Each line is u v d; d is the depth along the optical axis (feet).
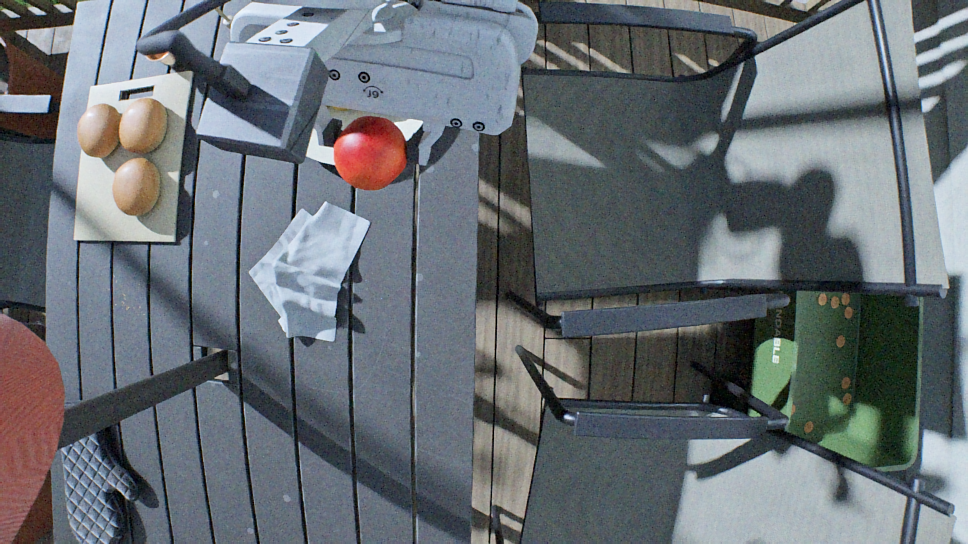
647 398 4.481
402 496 2.124
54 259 2.157
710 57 4.596
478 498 4.449
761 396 3.586
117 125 2.080
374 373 2.144
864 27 1.808
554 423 3.072
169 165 2.148
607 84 3.190
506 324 4.505
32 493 0.451
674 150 3.254
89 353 2.141
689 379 4.489
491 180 4.548
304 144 0.552
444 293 2.156
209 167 2.174
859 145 1.934
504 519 4.440
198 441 2.137
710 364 4.493
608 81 3.190
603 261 3.149
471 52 0.815
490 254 4.526
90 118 2.001
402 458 2.131
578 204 3.167
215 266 2.158
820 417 3.781
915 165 1.657
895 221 1.768
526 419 4.475
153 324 2.148
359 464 2.129
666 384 4.486
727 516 2.775
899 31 1.657
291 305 2.049
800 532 2.175
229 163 2.174
